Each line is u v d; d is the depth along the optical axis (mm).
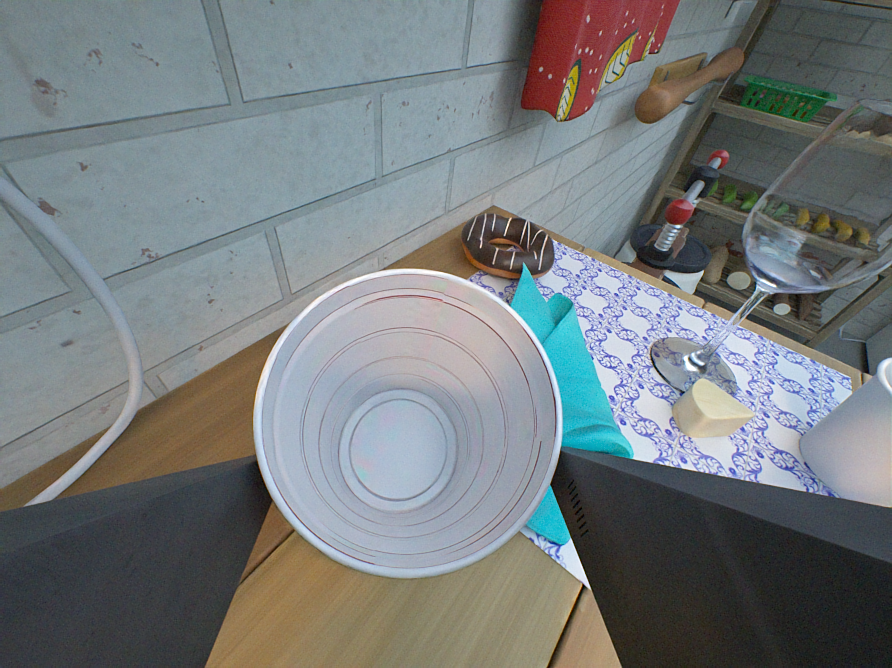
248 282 284
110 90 173
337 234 332
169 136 199
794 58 1517
